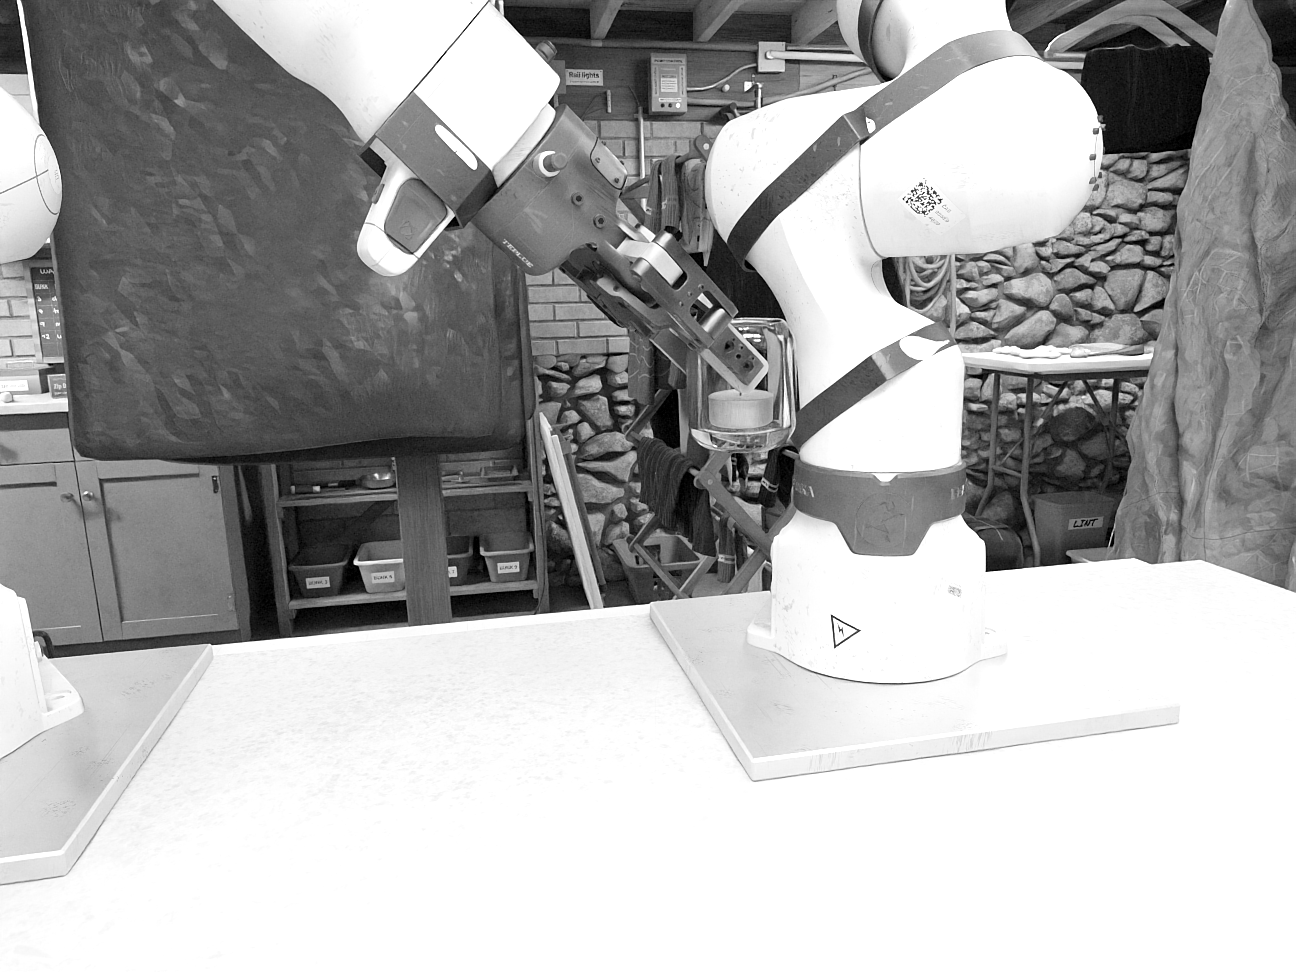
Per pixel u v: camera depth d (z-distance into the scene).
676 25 3.532
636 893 0.420
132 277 1.423
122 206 1.402
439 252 1.446
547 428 3.105
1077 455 4.116
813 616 0.628
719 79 3.545
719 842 0.458
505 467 3.617
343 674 0.678
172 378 1.453
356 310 1.422
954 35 0.543
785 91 3.602
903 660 0.602
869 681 0.604
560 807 0.493
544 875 0.435
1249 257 1.847
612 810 0.489
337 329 1.427
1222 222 1.865
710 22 3.294
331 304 1.424
